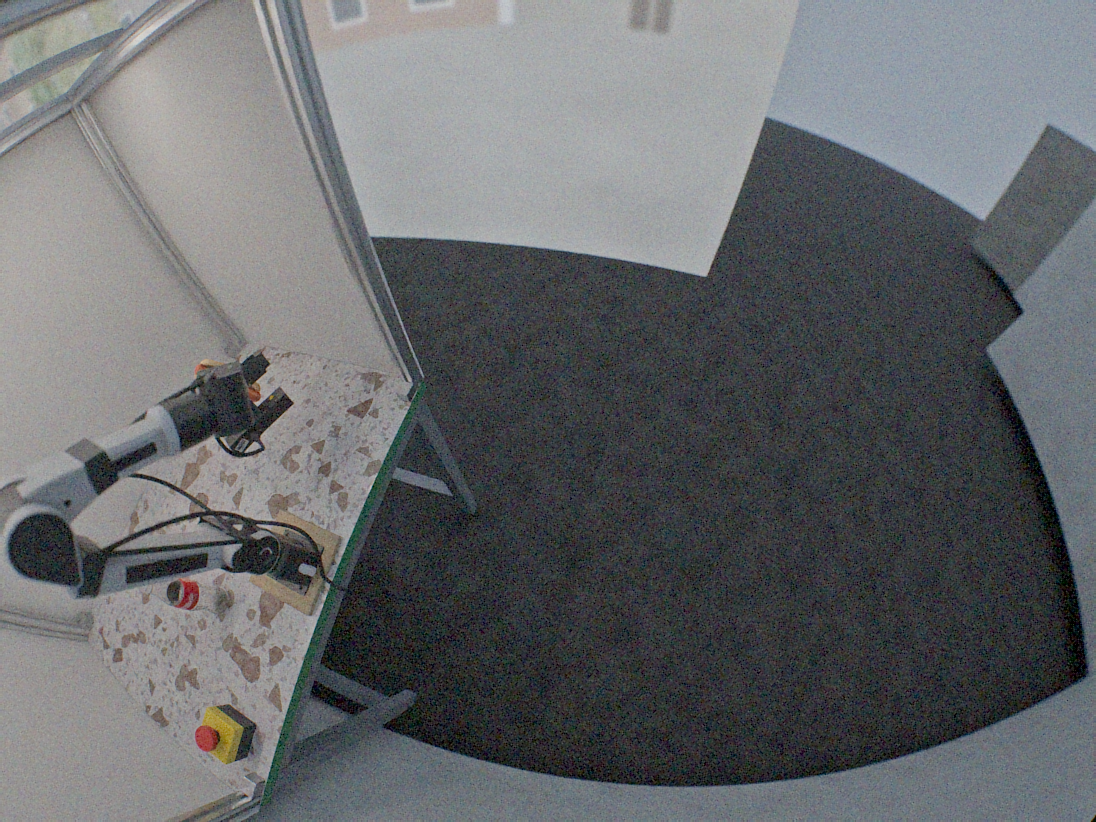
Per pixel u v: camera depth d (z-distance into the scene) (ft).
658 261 7.641
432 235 8.277
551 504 4.751
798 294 7.494
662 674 3.519
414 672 3.510
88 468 0.551
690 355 6.242
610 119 5.276
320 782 1.461
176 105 0.841
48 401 1.018
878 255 9.347
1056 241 6.070
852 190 13.290
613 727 3.188
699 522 4.582
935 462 4.921
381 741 2.420
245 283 1.865
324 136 0.975
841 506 4.593
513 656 3.677
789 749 2.779
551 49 4.390
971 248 12.468
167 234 1.568
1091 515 2.439
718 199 6.026
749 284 7.558
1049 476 3.793
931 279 9.027
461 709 3.298
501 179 6.736
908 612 3.513
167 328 1.823
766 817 1.617
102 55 0.486
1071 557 2.706
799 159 14.953
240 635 1.371
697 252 7.171
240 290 1.942
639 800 2.125
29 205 0.656
